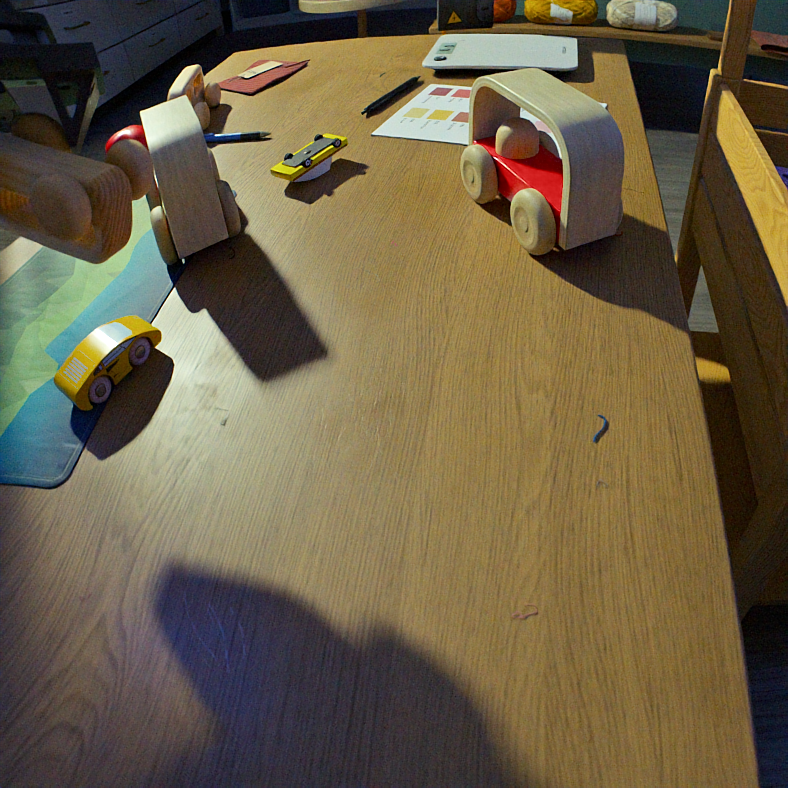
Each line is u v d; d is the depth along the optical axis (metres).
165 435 0.363
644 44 2.110
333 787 0.234
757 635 1.075
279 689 0.264
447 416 0.398
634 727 0.273
